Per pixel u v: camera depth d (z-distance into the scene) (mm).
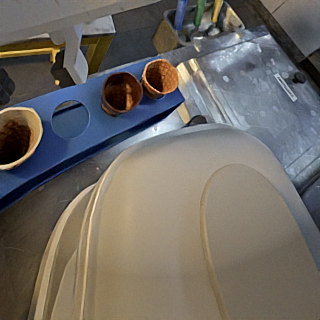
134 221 170
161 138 234
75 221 267
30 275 380
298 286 169
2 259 379
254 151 227
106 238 175
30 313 346
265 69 720
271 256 169
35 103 388
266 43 790
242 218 173
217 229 165
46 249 365
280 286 165
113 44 1687
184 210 179
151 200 177
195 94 607
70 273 201
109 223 178
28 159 345
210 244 160
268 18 2424
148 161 197
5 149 388
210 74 638
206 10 883
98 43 657
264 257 167
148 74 494
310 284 173
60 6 125
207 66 651
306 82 749
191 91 617
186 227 174
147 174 188
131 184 184
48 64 1454
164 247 166
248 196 182
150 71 490
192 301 161
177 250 167
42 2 123
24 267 381
